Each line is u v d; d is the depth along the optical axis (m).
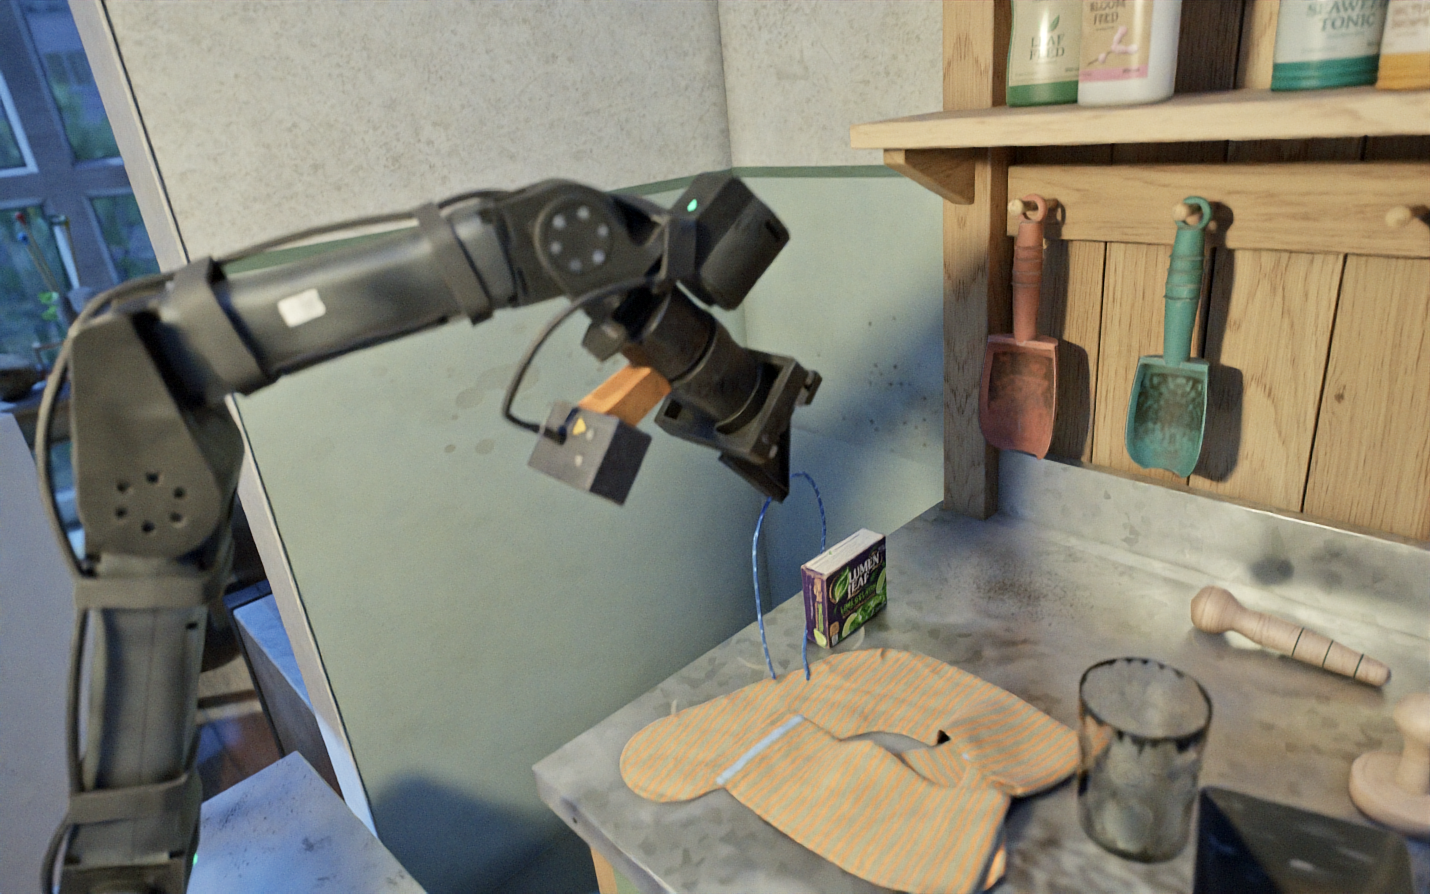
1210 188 0.685
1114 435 0.827
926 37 0.868
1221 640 0.699
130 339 0.399
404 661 0.942
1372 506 0.689
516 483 0.995
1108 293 0.787
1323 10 0.541
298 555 0.838
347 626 0.888
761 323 1.179
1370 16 0.535
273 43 0.734
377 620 0.910
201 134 0.712
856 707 0.660
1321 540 0.709
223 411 0.488
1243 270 0.701
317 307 0.439
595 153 0.977
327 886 0.644
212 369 0.428
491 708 1.036
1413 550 0.664
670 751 0.634
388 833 0.973
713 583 1.268
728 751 0.626
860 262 1.021
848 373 1.093
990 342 0.817
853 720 0.647
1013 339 0.798
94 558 0.437
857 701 0.666
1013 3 0.688
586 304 0.463
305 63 0.754
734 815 0.576
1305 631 0.660
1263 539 0.742
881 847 0.536
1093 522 0.855
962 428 0.899
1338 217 0.631
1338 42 0.542
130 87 0.673
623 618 1.157
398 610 0.924
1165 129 0.547
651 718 0.674
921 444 1.044
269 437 0.797
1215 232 0.693
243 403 0.776
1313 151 0.641
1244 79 0.658
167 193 0.704
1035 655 0.703
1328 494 0.709
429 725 0.981
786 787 0.591
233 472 0.465
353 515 0.868
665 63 1.018
